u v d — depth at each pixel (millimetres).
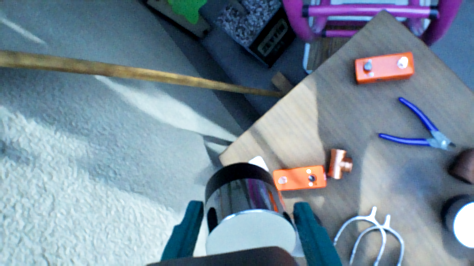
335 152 445
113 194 322
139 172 388
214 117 817
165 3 1195
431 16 476
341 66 467
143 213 338
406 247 410
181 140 554
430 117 402
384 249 426
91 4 697
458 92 383
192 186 466
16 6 414
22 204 225
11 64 289
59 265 214
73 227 251
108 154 364
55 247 223
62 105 356
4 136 253
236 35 1106
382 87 436
